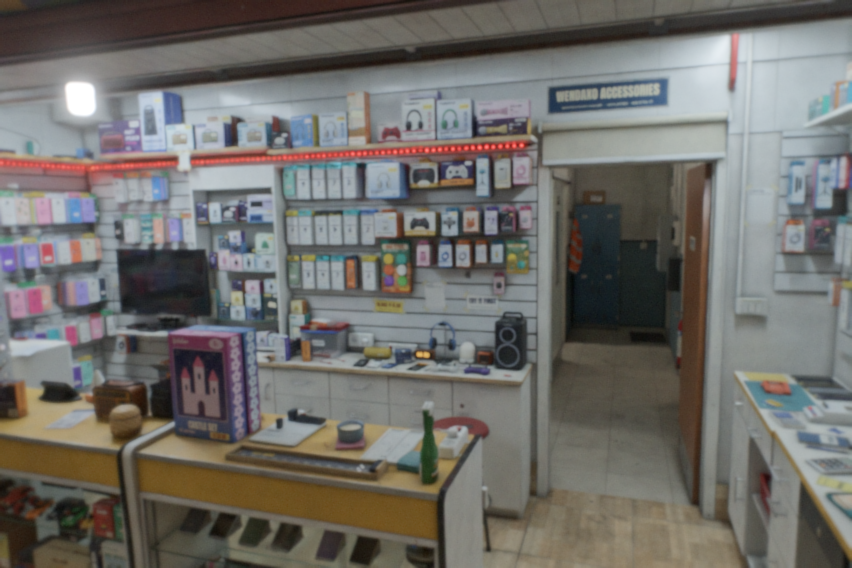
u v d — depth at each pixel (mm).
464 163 3505
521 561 3087
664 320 8681
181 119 4271
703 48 3159
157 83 2658
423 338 3878
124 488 1980
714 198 3299
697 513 3524
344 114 3638
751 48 3077
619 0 1596
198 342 2006
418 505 1656
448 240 3671
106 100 4383
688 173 4119
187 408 2060
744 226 3221
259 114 4066
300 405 3819
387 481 1709
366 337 3961
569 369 6624
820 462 2043
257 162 4125
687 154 3221
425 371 3543
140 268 4275
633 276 8739
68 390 2494
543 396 3671
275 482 1801
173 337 2042
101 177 4551
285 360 3824
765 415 2597
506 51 2161
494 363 3689
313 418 2136
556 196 6173
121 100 4402
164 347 4568
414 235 3819
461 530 1799
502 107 3330
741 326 3289
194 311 4173
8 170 4016
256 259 4040
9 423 2248
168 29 1622
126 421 2057
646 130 3278
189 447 1984
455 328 3799
